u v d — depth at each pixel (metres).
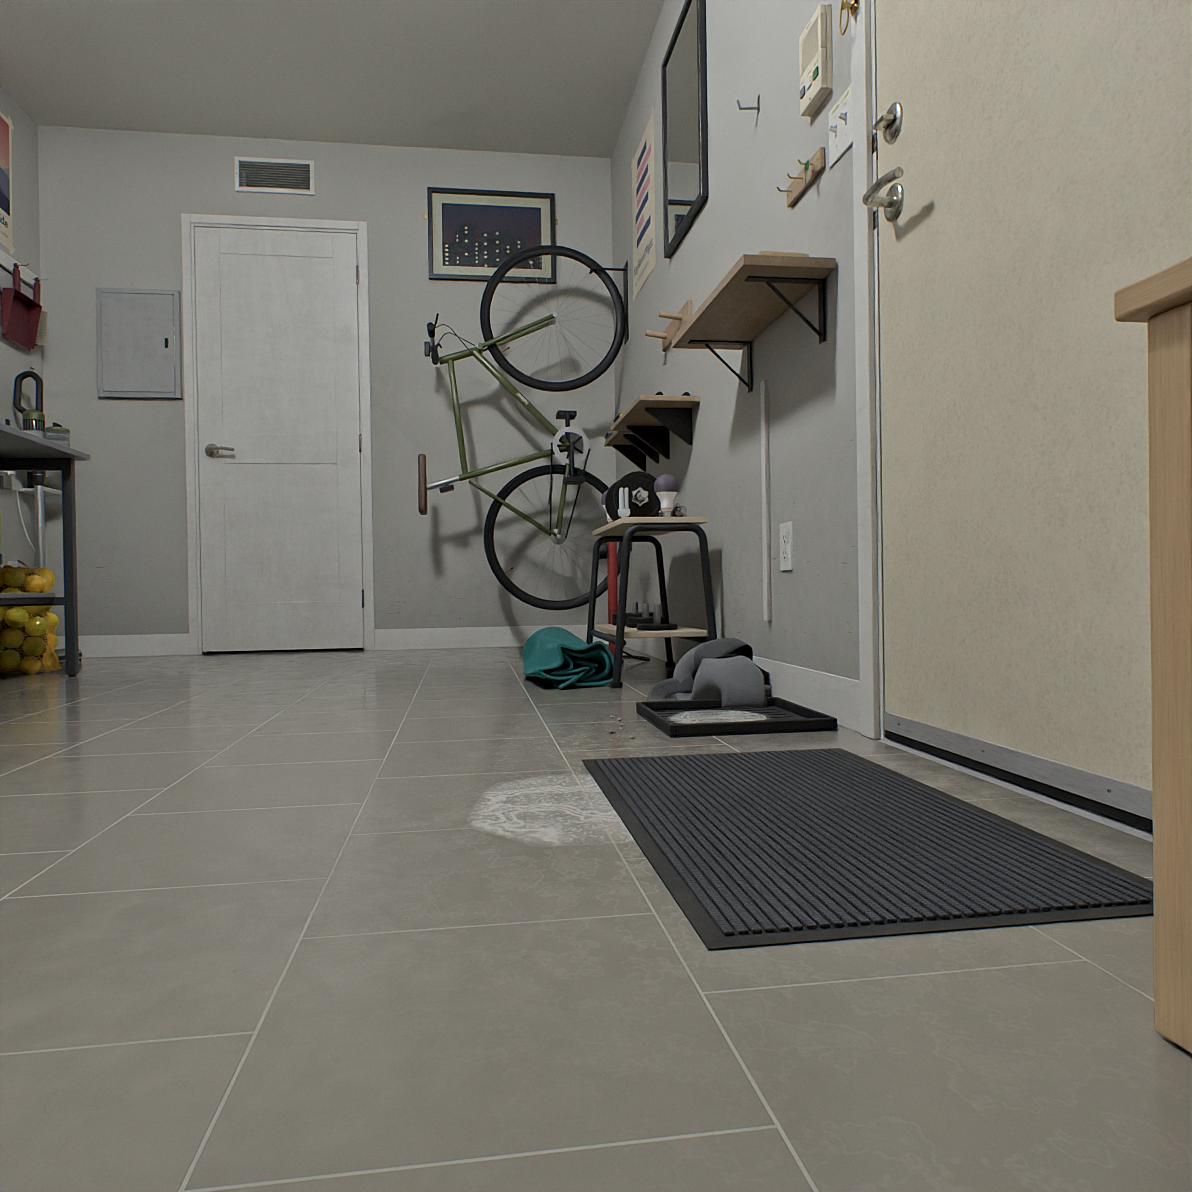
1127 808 0.988
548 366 4.248
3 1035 0.568
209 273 4.017
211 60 3.447
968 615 1.304
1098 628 1.036
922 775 1.286
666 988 0.620
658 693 2.204
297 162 4.053
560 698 2.236
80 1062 0.534
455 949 0.692
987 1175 0.420
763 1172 0.425
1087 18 1.037
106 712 2.106
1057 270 1.097
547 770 1.362
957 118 1.310
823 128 1.787
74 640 3.034
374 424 4.128
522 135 4.057
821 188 1.802
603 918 0.752
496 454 4.213
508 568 4.225
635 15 3.215
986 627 1.259
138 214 3.968
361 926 0.743
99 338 3.919
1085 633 1.058
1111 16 0.999
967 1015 0.575
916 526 1.449
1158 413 0.533
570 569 4.270
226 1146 0.451
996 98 1.215
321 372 4.098
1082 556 1.061
